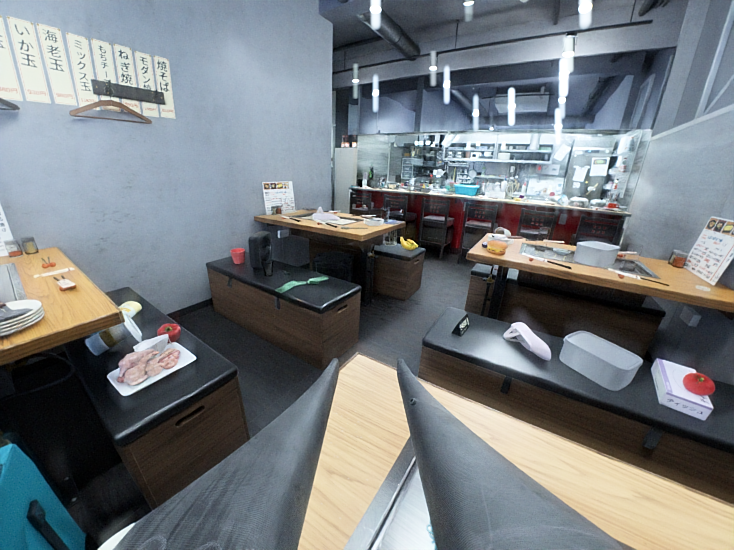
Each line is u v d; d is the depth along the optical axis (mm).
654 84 2338
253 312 1814
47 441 1024
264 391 1393
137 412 741
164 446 785
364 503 333
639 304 1274
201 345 1065
